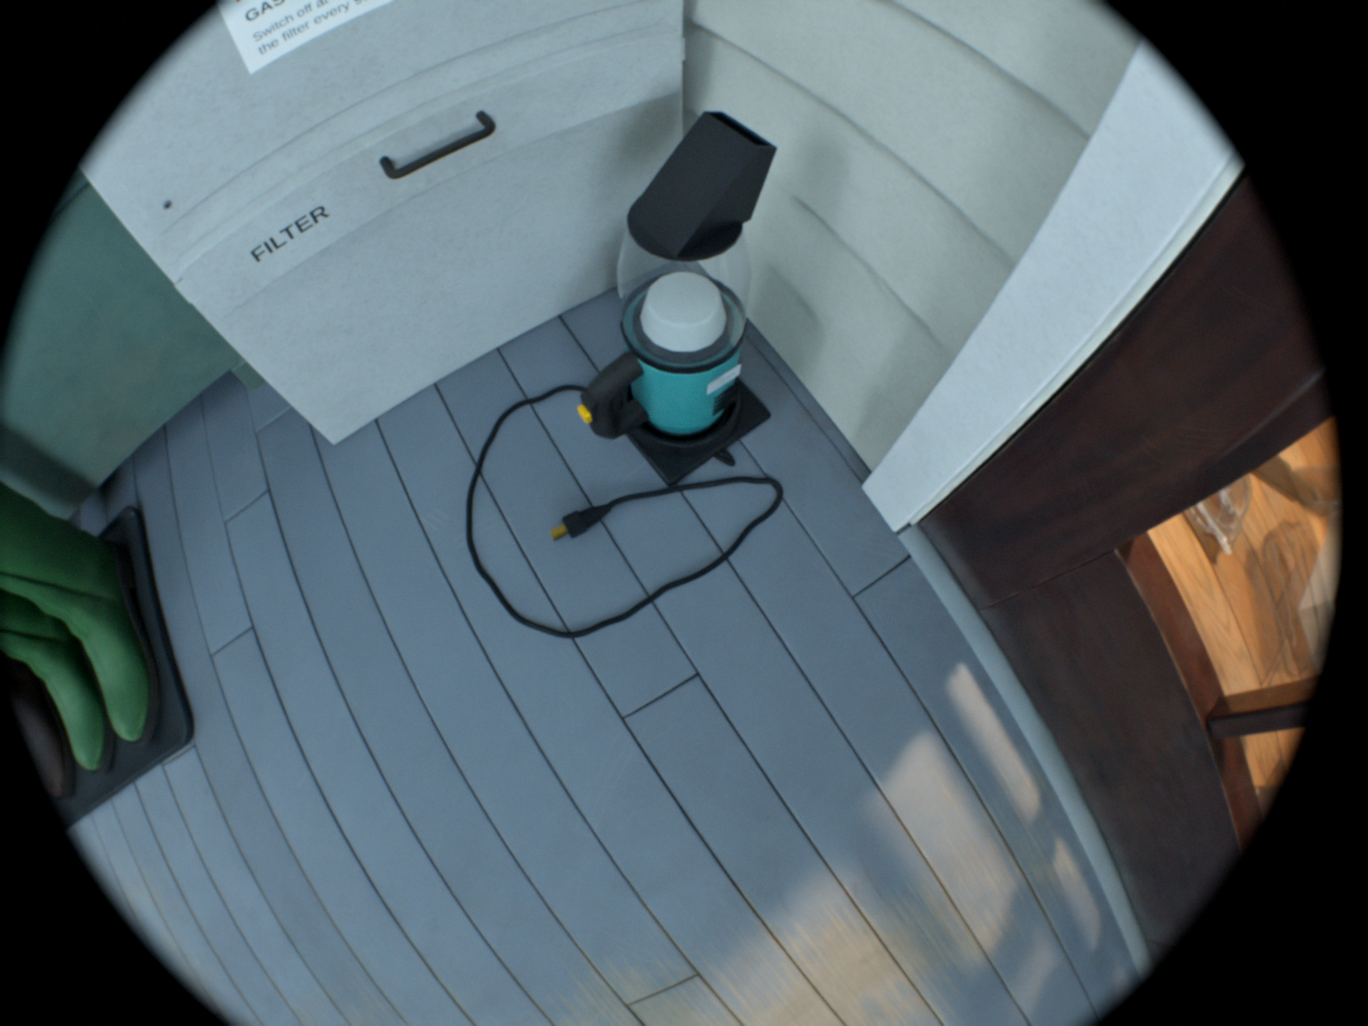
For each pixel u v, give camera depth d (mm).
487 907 489
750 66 407
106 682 492
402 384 641
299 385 538
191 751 530
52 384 415
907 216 376
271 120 288
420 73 334
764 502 621
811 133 405
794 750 541
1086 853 477
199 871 476
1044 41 182
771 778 533
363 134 352
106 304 414
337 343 527
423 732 550
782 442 643
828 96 353
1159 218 177
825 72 338
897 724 545
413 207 448
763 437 645
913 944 463
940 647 568
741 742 545
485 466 640
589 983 461
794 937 476
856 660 567
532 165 481
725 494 625
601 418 540
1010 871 481
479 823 520
